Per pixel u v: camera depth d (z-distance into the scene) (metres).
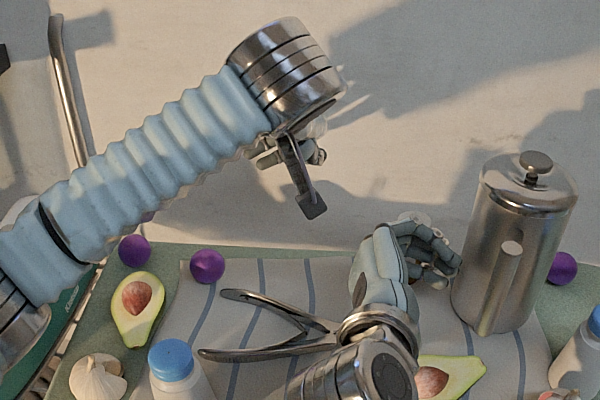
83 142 0.770
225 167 0.801
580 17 0.617
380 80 0.699
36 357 0.559
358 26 0.657
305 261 0.698
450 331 0.601
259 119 0.366
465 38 0.653
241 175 0.808
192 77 0.716
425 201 0.812
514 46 0.652
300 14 0.653
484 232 0.531
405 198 0.811
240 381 0.551
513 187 0.493
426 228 0.538
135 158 0.363
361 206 0.826
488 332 0.520
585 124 0.708
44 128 0.780
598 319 0.468
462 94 0.701
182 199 0.844
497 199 0.499
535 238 0.500
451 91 0.700
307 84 0.358
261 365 0.568
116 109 0.753
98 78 0.724
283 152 0.443
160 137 0.360
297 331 0.606
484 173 0.521
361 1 0.637
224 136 0.363
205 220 0.866
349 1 0.638
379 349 0.351
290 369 0.564
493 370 0.555
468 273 0.573
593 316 0.474
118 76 0.721
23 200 0.597
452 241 0.855
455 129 0.734
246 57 0.360
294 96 0.358
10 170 0.834
